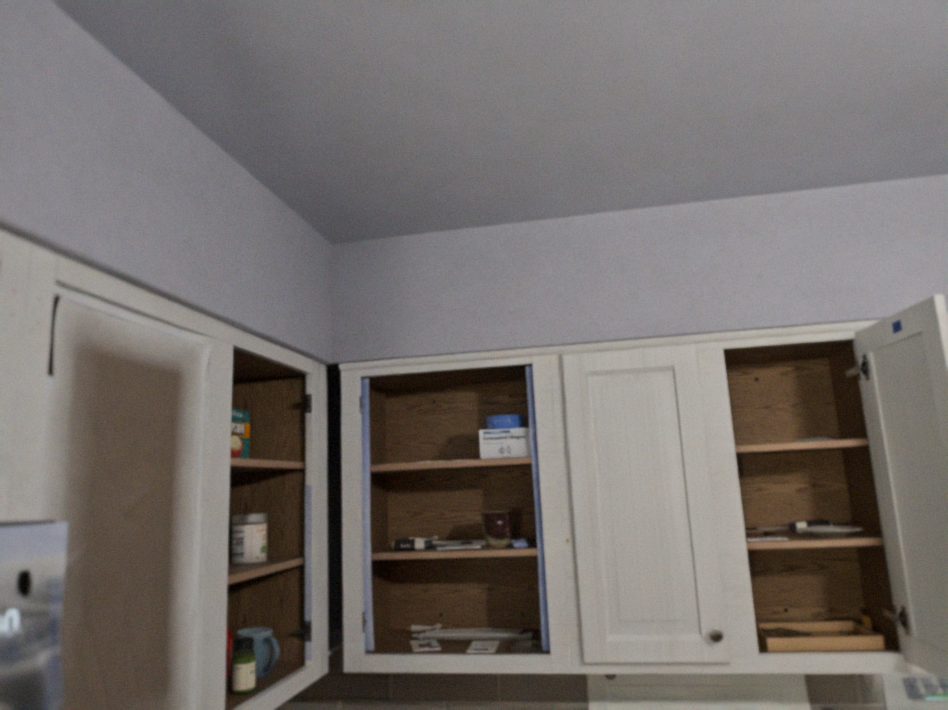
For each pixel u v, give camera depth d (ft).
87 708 3.029
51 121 2.949
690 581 5.065
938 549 4.268
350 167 4.696
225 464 4.258
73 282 3.115
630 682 5.861
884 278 5.163
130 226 3.418
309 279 5.580
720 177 5.112
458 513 6.530
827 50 3.609
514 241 5.800
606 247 5.633
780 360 6.153
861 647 4.923
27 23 2.854
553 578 5.300
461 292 5.806
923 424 4.363
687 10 3.255
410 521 6.606
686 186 5.246
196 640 3.874
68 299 3.106
